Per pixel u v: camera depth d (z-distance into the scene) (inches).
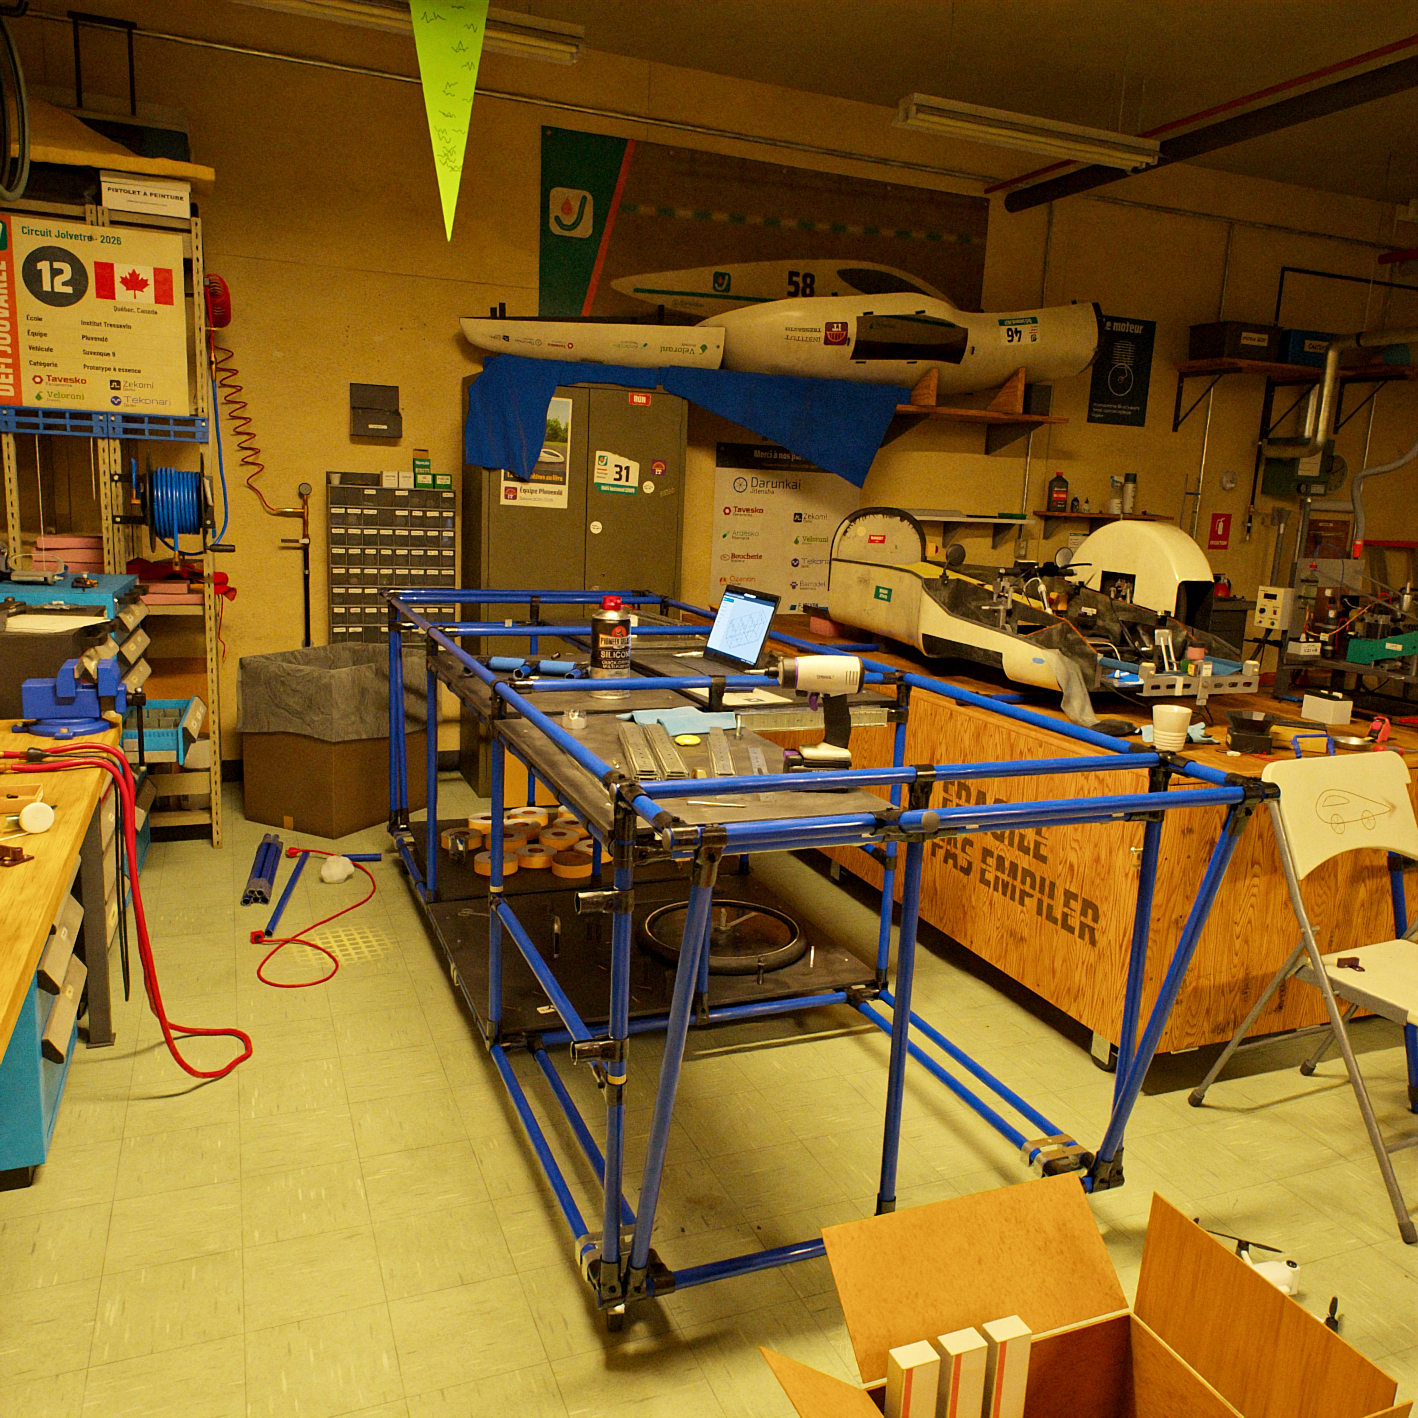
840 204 229.10
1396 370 272.68
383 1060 111.95
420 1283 81.61
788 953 123.01
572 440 197.46
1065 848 117.80
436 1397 71.69
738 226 221.93
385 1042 115.46
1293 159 251.49
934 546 190.54
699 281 220.97
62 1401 70.13
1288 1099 112.83
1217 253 266.47
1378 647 188.85
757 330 204.79
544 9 189.49
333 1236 86.14
